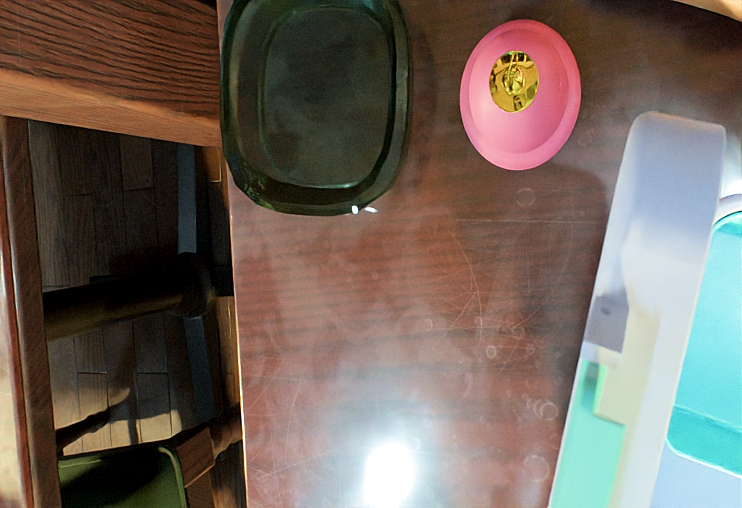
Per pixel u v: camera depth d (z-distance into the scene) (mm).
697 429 239
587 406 86
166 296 895
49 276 1155
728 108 248
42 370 384
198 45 368
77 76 273
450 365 287
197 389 1018
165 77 336
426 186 285
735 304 246
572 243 268
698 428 240
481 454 286
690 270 100
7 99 271
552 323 273
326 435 308
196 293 951
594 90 262
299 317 308
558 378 274
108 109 309
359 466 304
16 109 293
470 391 285
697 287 100
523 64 224
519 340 277
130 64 308
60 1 265
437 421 291
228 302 1051
